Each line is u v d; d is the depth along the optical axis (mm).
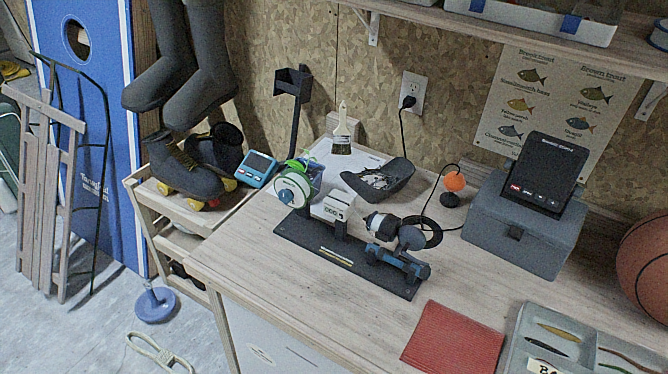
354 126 1284
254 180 1246
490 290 931
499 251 987
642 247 798
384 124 1265
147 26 1484
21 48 3351
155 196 1544
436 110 1148
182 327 1819
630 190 999
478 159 1165
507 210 939
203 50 1299
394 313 881
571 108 963
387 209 1106
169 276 1925
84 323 1818
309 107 1385
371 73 1189
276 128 1527
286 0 1200
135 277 1998
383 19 1080
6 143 1897
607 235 1054
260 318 990
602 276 968
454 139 1169
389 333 848
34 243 1772
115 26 1464
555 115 990
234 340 1168
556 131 1010
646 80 860
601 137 964
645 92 872
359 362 802
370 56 1160
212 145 1522
